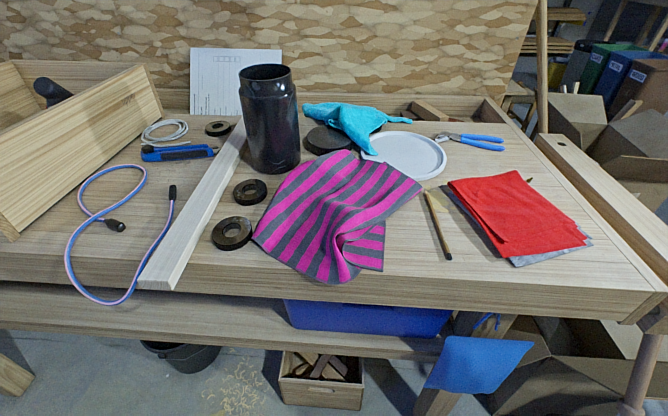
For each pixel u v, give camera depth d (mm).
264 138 529
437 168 590
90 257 426
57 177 509
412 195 521
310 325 678
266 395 1101
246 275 424
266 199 524
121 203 509
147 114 723
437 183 559
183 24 847
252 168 600
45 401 1088
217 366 1179
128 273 443
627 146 1468
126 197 518
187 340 749
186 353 1033
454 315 747
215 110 892
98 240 450
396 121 754
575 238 444
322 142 635
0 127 708
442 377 610
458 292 412
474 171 589
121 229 460
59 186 514
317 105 800
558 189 543
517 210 486
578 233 453
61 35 890
